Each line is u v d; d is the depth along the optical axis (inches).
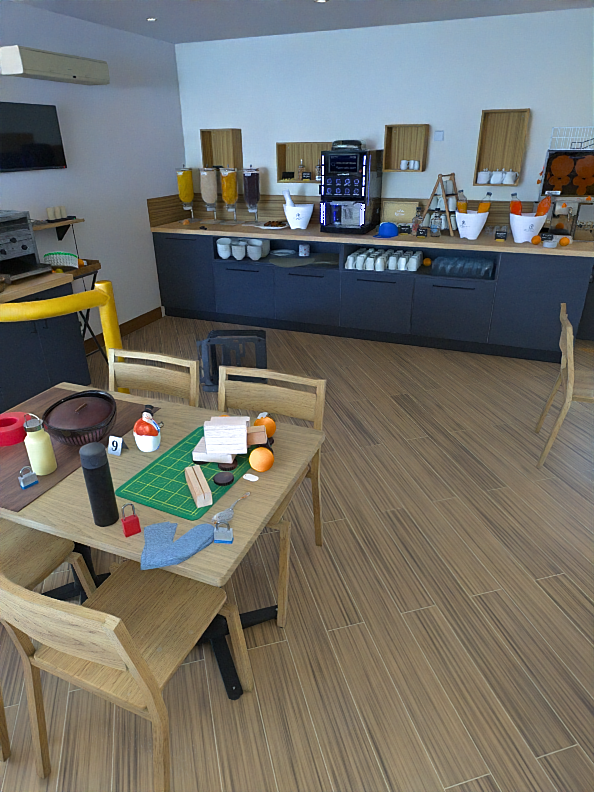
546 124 167.19
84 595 82.14
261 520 55.76
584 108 161.95
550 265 157.52
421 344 184.76
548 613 80.67
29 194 151.66
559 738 63.86
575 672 71.72
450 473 114.74
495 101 169.75
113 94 175.59
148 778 60.33
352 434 130.41
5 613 48.33
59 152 156.21
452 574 88.11
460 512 102.72
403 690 69.64
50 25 149.47
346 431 131.79
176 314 219.29
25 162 146.17
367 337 191.34
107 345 102.73
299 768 61.12
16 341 124.00
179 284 210.22
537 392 150.83
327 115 190.44
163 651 54.61
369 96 182.81
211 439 63.18
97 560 91.96
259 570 89.40
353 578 87.54
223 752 62.81
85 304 95.51
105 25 167.45
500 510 103.14
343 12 154.16
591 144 157.05
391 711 67.10
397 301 179.63
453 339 179.76
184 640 55.79
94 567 90.45
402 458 120.35
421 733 64.57
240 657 65.11
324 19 162.77
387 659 73.82
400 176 189.66
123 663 43.75
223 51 194.84
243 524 55.20
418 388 154.11
